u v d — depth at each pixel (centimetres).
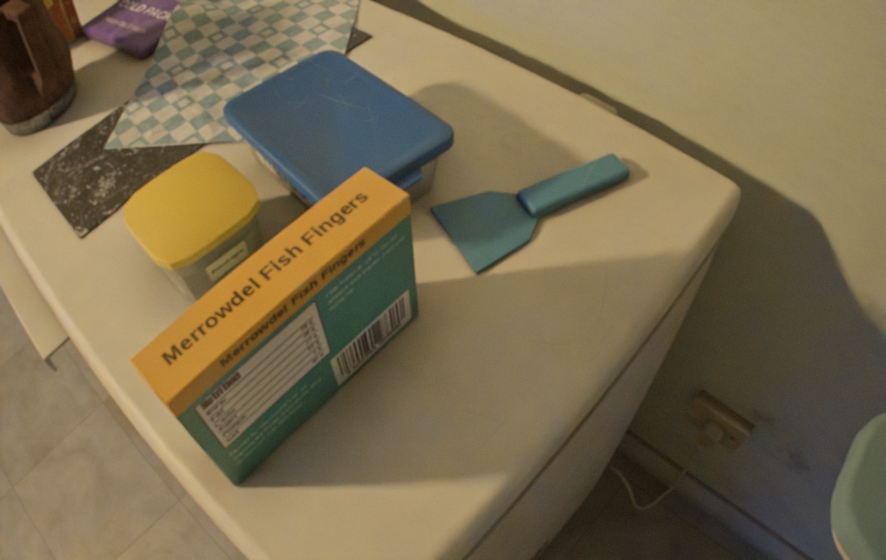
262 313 35.1
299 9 77.7
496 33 83.5
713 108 67.5
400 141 52.5
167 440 44.3
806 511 99.0
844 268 66.7
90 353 48.8
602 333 49.4
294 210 57.3
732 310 85.1
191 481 42.6
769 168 66.9
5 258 57.1
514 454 43.8
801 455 91.8
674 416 111.1
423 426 45.2
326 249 37.7
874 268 63.3
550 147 61.6
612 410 64.0
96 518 121.4
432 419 45.5
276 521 40.9
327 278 37.9
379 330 46.7
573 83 80.2
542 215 56.1
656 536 120.0
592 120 64.1
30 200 59.6
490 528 47.0
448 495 42.1
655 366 76.8
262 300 35.6
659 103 72.7
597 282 52.2
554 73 81.3
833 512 37.5
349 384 47.2
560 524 107.5
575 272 52.9
